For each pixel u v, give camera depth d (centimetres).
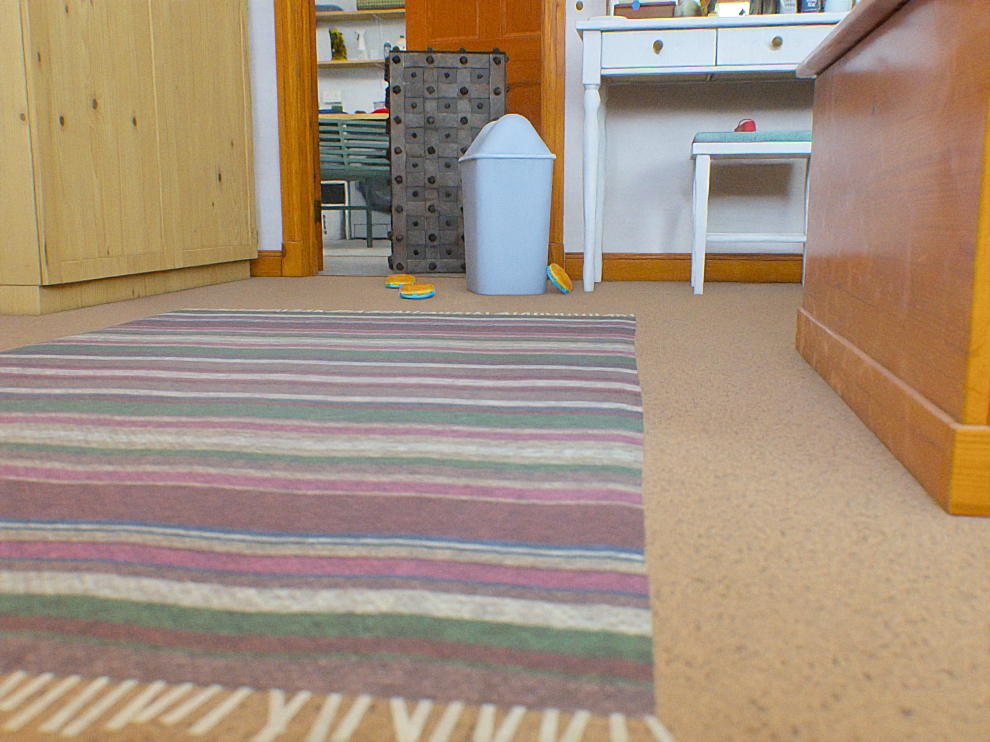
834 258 137.2
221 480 87.1
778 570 66.6
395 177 350.1
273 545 70.7
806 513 78.9
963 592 62.8
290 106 332.6
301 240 340.1
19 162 217.4
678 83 304.5
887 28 108.0
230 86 312.1
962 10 80.6
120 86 249.2
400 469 90.8
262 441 101.7
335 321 206.5
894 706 48.5
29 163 217.0
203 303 249.5
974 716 47.6
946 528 75.2
